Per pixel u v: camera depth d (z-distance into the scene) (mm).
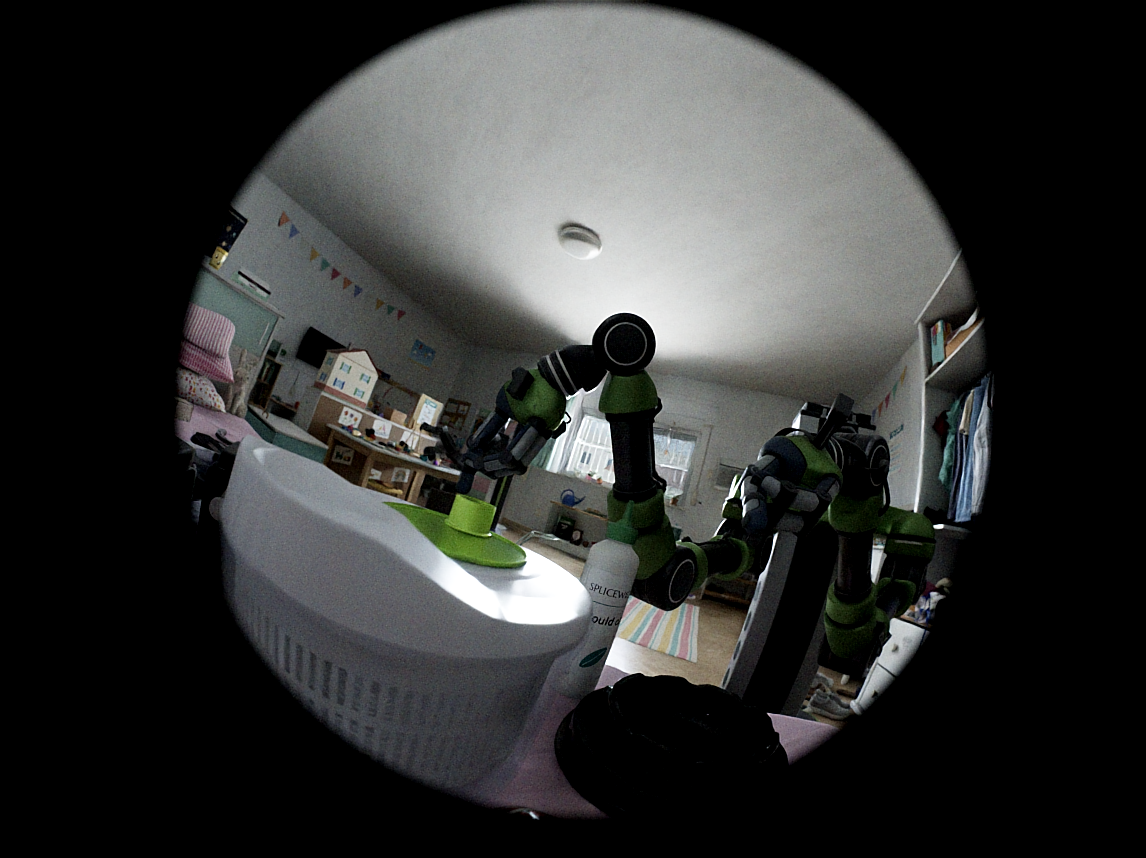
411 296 5059
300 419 2490
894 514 680
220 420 731
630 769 156
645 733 228
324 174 2519
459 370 6413
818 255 2054
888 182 1265
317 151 2187
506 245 3199
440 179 2468
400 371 5237
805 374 3633
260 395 3127
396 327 4992
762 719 207
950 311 1258
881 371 2929
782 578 828
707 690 264
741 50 998
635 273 3057
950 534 1047
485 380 6113
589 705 234
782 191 1717
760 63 1026
